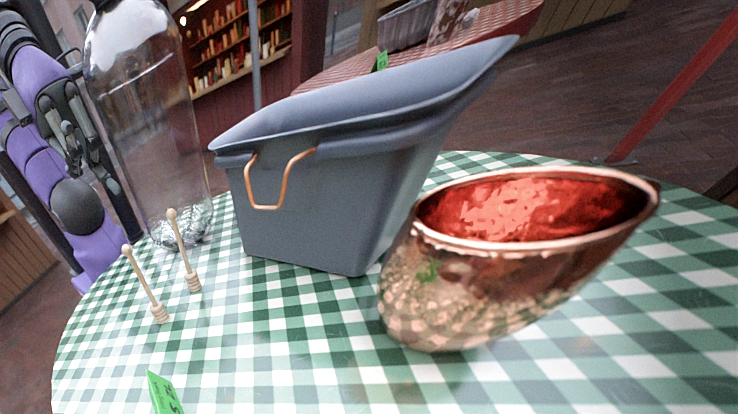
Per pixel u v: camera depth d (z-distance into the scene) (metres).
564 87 2.010
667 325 0.134
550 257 0.098
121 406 0.256
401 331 0.168
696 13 1.971
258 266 0.317
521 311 0.117
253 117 0.266
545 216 0.132
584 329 0.148
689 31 1.855
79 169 0.333
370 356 0.191
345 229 0.212
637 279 0.153
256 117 0.267
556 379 0.139
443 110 0.133
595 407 0.126
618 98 1.681
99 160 0.345
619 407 0.122
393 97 0.193
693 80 1.083
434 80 0.173
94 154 0.329
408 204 0.211
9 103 0.273
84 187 0.469
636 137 1.262
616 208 0.106
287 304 0.258
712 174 1.115
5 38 0.247
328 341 0.213
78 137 0.331
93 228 0.521
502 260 0.106
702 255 0.147
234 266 0.337
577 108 1.779
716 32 0.995
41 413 1.903
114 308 0.388
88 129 0.299
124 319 0.357
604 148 1.455
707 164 1.153
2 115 0.429
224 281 0.324
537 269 0.102
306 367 0.206
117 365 0.299
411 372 0.172
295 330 0.233
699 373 0.118
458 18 0.616
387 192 0.172
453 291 0.125
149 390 0.236
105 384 0.286
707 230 0.154
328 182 0.193
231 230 0.405
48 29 0.415
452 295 0.126
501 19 0.600
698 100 1.410
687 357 0.123
